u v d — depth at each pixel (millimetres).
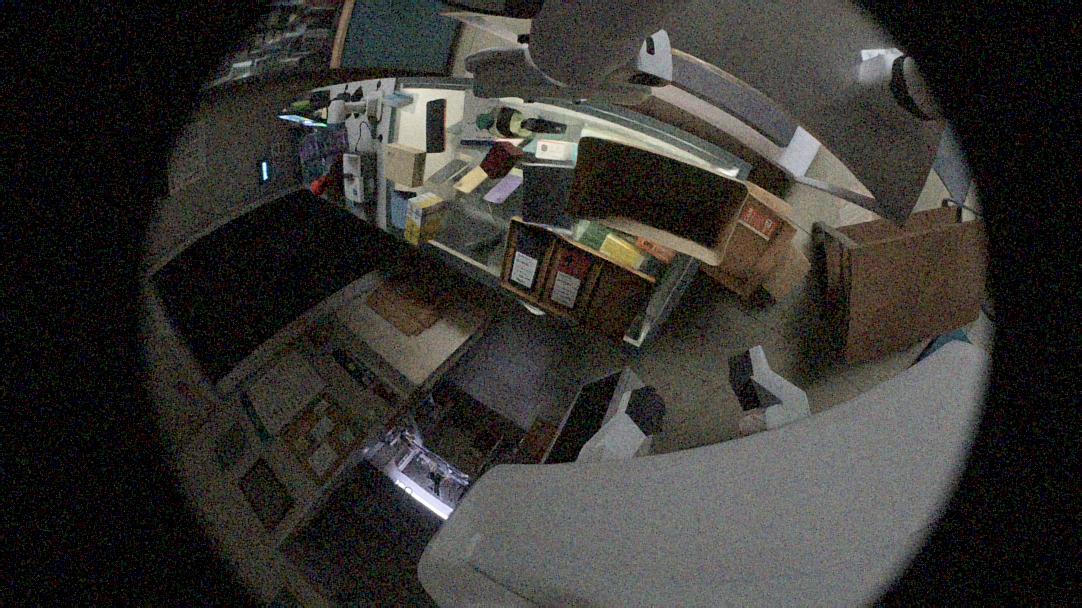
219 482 478
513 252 703
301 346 1424
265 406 997
